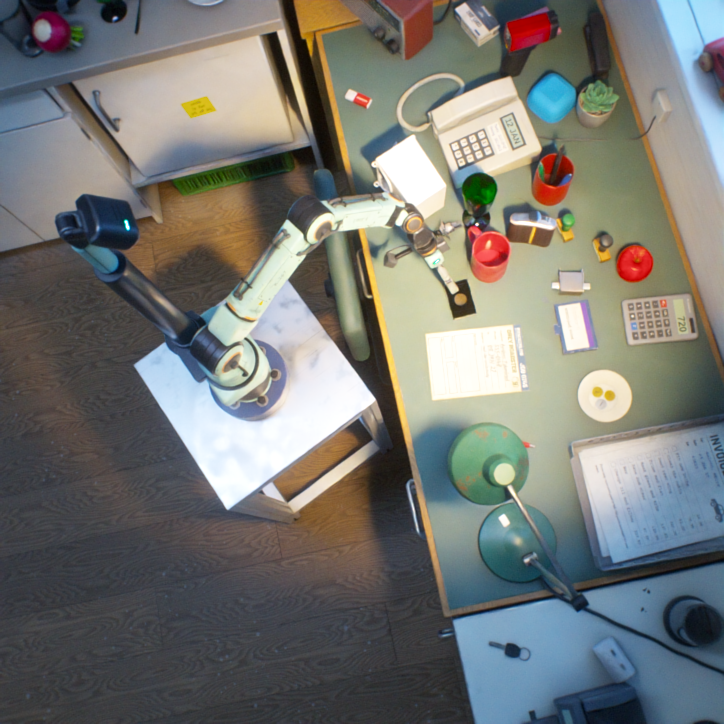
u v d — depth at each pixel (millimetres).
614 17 1874
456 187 1822
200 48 1834
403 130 1879
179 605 2396
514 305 1752
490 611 1616
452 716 2250
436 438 1700
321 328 1741
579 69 1872
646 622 1574
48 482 2526
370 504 2412
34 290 2689
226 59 1956
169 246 2679
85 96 1980
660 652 1558
